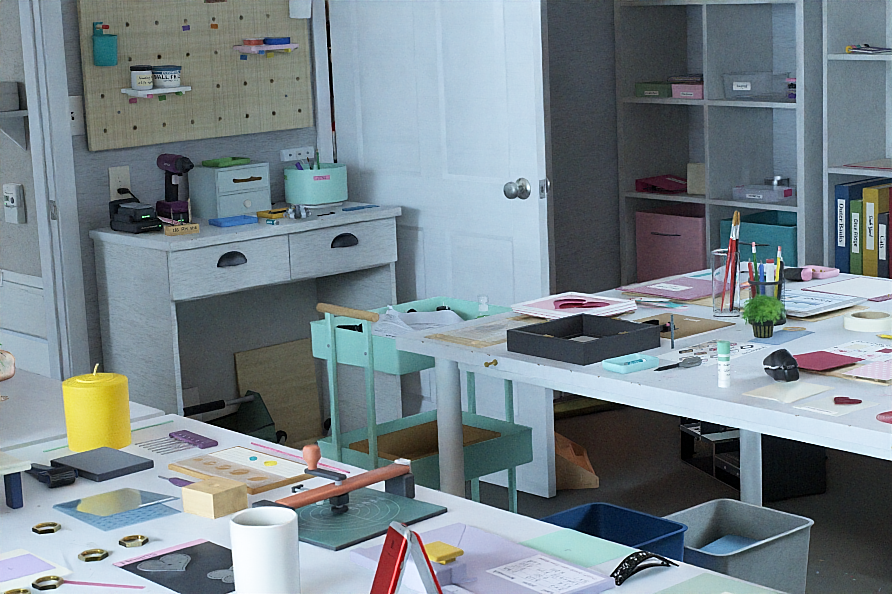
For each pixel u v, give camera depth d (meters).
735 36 6.380
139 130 5.306
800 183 6.059
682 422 5.715
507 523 2.217
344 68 5.739
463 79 5.345
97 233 5.231
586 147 6.610
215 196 5.339
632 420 6.270
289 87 5.648
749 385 3.338
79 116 5.205
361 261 5.412
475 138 5.347
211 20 5.430
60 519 2.315
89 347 5.318
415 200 5.586
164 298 5.016
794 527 4.483
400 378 5.781
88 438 2.634
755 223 6.257
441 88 5.424
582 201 6.627
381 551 2.099
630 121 6.669
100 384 2.630
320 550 2.144
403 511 2.261
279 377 5.736
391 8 5.533
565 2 6.457
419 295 5.651
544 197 5.204
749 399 3.232
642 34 6.660
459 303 4.446
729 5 6.340
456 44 5.344
